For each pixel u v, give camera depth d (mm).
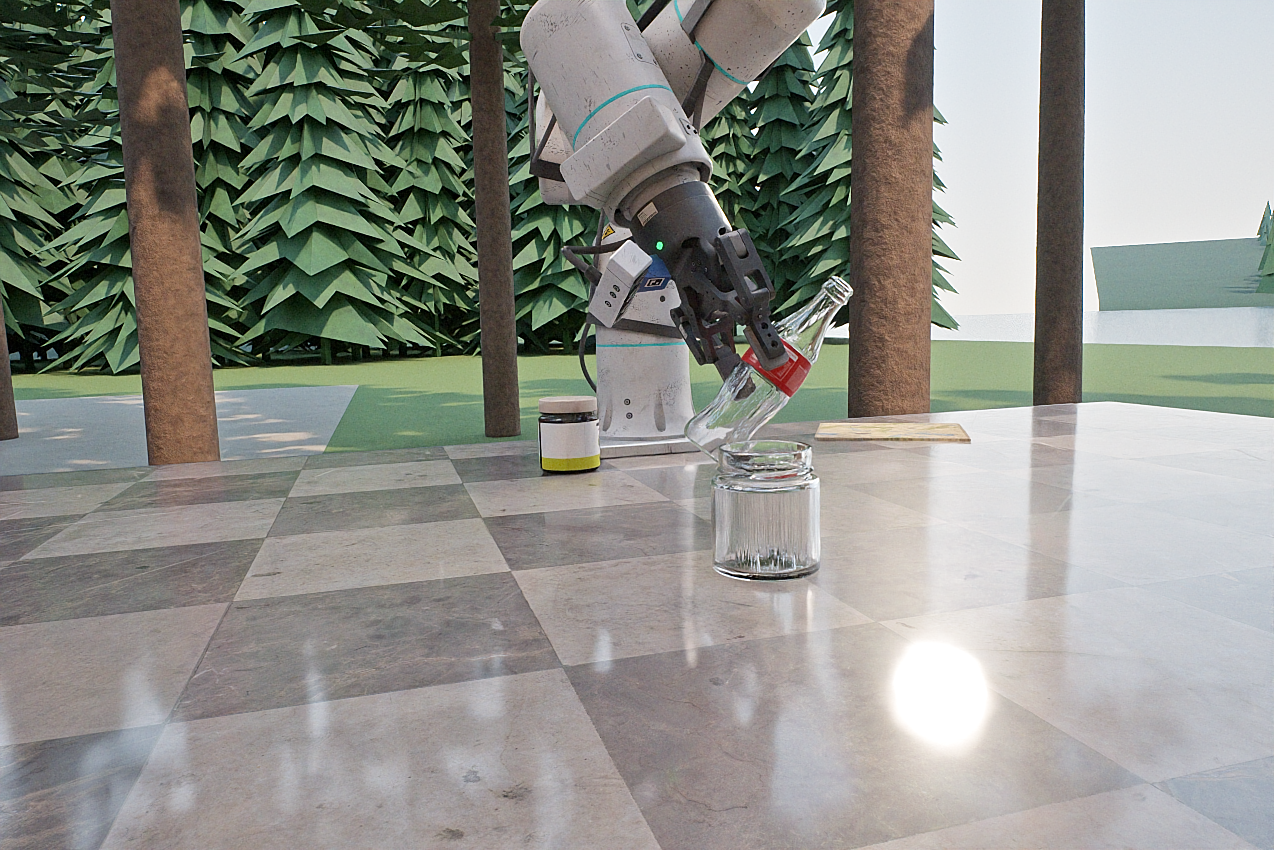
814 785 314
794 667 419
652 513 760
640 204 710
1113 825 284
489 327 8077
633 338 1106
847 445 1117
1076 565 570
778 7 714
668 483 896
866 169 3784
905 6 3648
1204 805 294
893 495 805
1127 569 558
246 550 673
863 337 3867
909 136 3705
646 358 1108
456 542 679
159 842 290
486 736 358
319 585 576
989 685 392
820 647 443
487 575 587
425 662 439
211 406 5082
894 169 3722
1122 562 574
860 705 376
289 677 425
